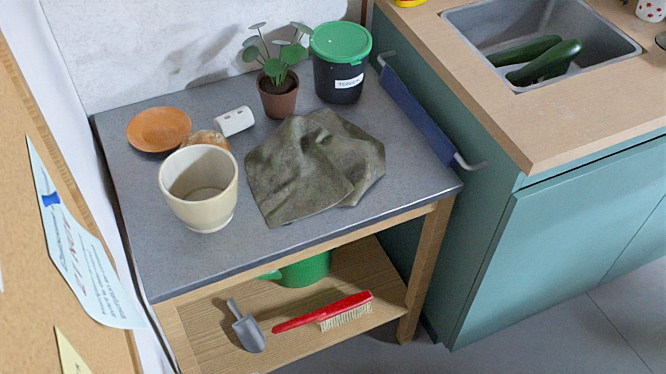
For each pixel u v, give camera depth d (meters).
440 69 1.200
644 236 1.606
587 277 1.661
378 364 1.710
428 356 1.727
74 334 0.342
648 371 1.707
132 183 1.154
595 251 1.519
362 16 1.361
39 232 0.341
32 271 0.295
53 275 0.340
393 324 1.791
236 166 1.032
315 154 1.185
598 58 1.335
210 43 1.280
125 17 1.152
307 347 1.509
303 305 1.585
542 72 1.301
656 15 1.267
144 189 1.145
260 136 1.241
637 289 1.881
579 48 1.285
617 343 1.762
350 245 1.712
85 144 1.019
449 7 1.313
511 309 1.577
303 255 1.141
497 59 1.349
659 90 1.142
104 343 0.434
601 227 1.403
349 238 1.168
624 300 1.855
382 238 1.849
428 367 1.706
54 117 0.716
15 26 0.645
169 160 1.044
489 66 1.182
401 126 1.266
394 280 1.639
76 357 0.321
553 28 1.437
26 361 0.236
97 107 1.277
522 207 1.128
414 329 1.689
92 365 0.364
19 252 0.282
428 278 1.462
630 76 1.168
